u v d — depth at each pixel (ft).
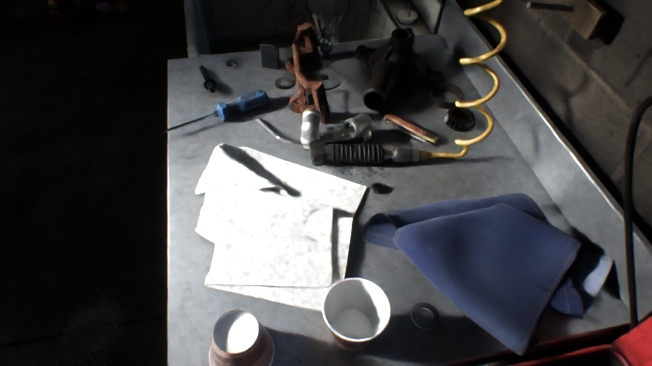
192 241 2.173
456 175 2.495
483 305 1.911
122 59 8.066
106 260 5.441
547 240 2.073
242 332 1.686
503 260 2.067
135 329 4.904
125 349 4.763
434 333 1.911
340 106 2.846
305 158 2.547
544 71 2.497
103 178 6.269
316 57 3.123
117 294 5.161
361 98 2.903
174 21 8.925
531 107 2.457
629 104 1.998
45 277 5.274
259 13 4.946
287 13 5.014
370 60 3.058
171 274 2.056
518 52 2.696
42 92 7.420
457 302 1.945
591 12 1.963
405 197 2.384
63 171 6.331
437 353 1.857
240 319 1.719
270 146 2.601
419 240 2.058
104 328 4.898
